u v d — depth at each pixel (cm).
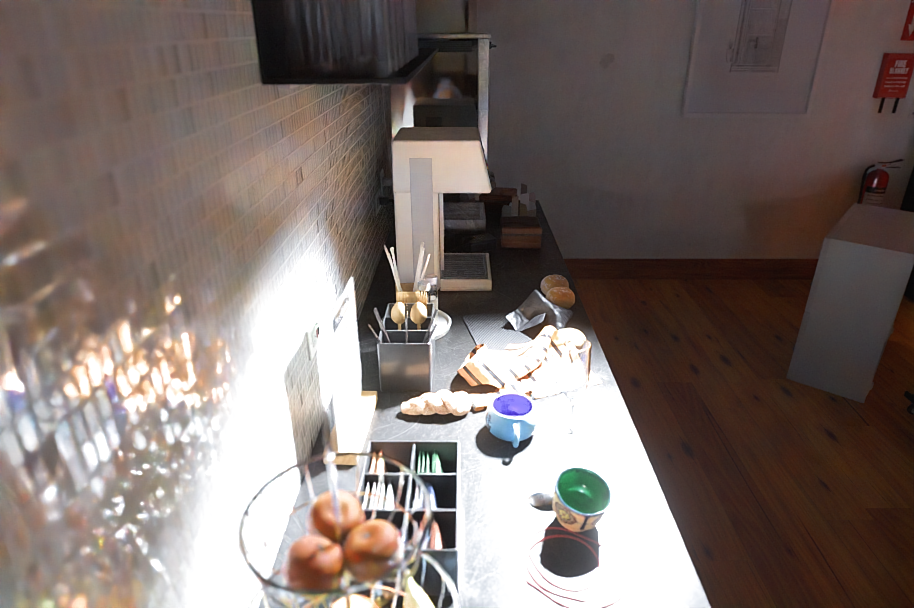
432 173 174.0
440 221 186.0
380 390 139.1
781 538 208.4
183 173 64.3
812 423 268.5
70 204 45.6
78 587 46.3
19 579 40.1
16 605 39.7
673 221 404.0
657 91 368.3
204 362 69.7
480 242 221.8
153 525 57.9
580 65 362.3
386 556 59.2
